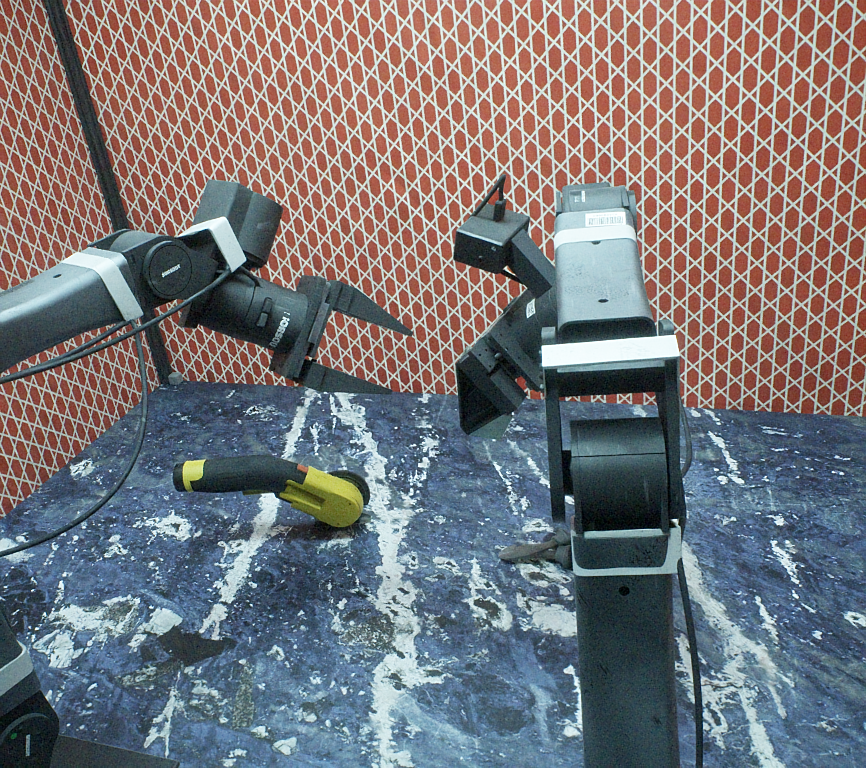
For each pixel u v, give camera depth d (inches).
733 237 48.21
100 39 54.37
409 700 36.67
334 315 59.01
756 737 33.08
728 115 45.24
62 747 34.88
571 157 48.83
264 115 53.42
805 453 48.44
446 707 36.11
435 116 50.11
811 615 38.05
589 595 21.78
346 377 34.48
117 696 38.89
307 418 58.75
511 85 47.93
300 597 43.15
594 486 21.04
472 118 49.50
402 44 48.69
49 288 27.28
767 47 43.17
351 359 60.36
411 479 50.93
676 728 22.12
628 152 47.73
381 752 34.57
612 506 21.21
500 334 32.36
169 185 58.04
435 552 44.89
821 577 39.98
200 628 42.08
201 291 30.61
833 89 43.17
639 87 45.93
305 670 38.87
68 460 57.54
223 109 54.08
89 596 45.21
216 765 34.99
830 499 44.73
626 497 21.03
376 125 51.49
